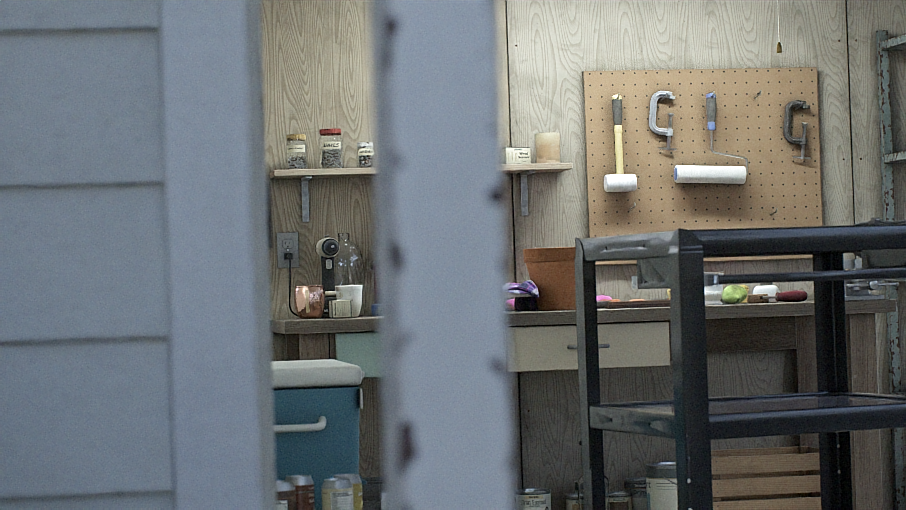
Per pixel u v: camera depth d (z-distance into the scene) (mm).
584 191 7157
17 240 2118
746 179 7219
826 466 5174
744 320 7177
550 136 7021
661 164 7174
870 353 6684
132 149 2135
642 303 6599
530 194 7128
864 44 7323
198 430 2132
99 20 2132
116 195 2137
